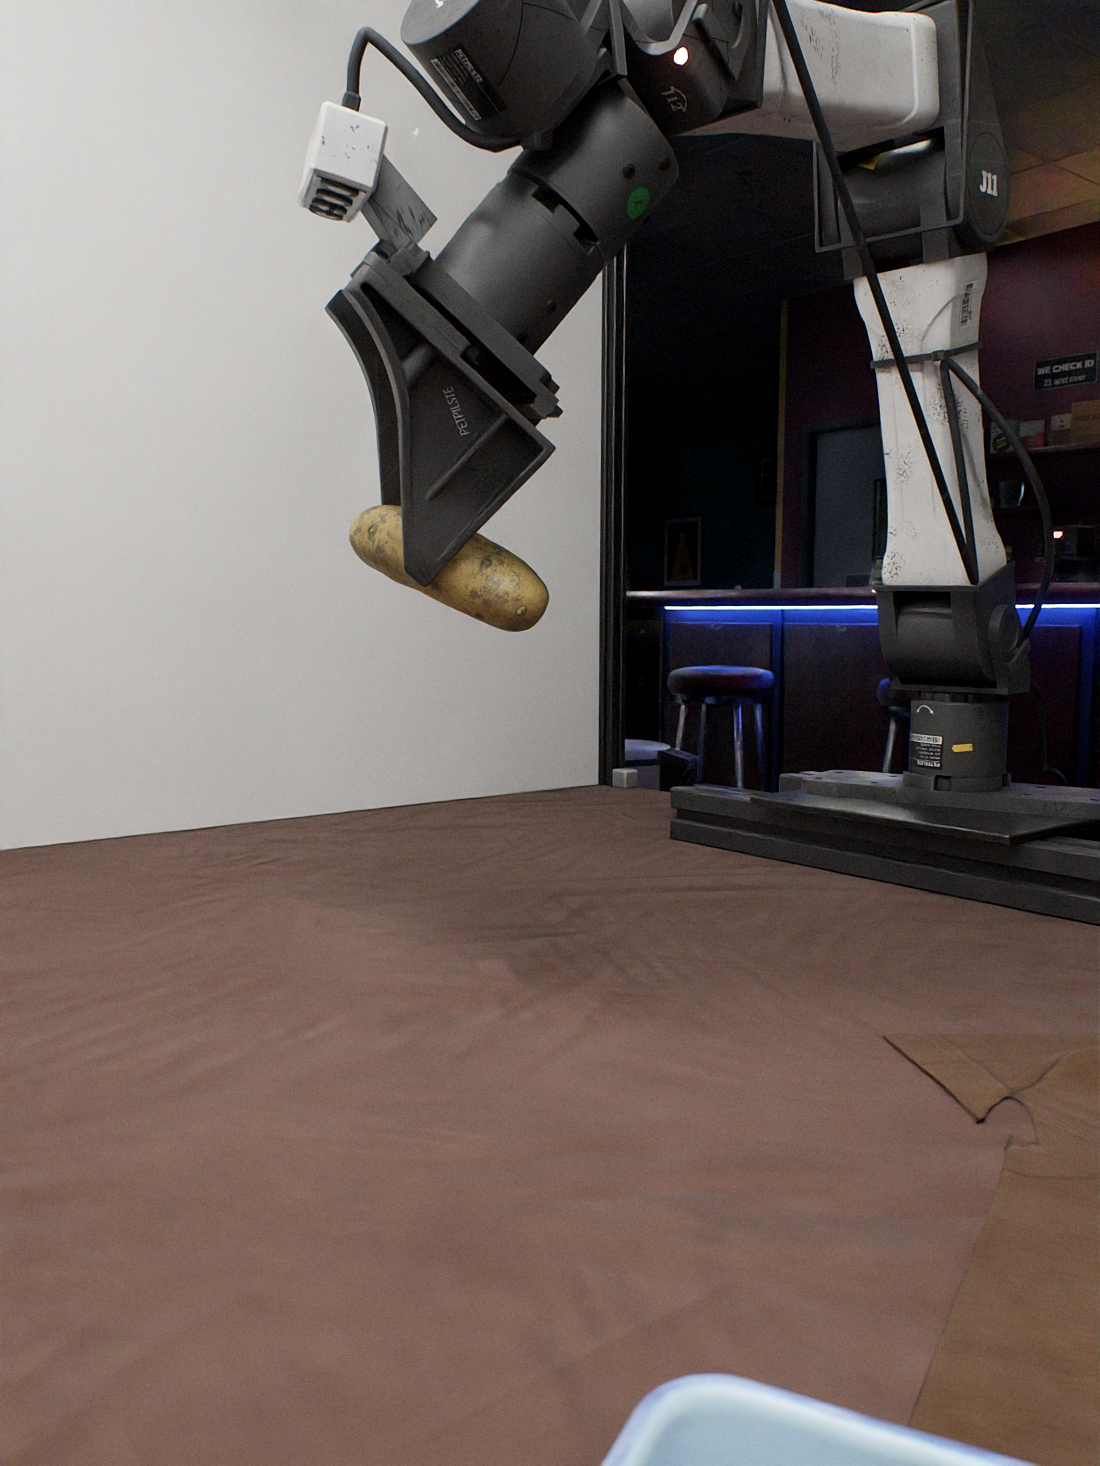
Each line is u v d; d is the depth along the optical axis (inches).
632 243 254.29
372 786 42.48
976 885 29.08
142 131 35.86
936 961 24.11
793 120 24.35
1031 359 252.14
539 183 20.01
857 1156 15.42
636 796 45.87
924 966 23.76
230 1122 16.38
